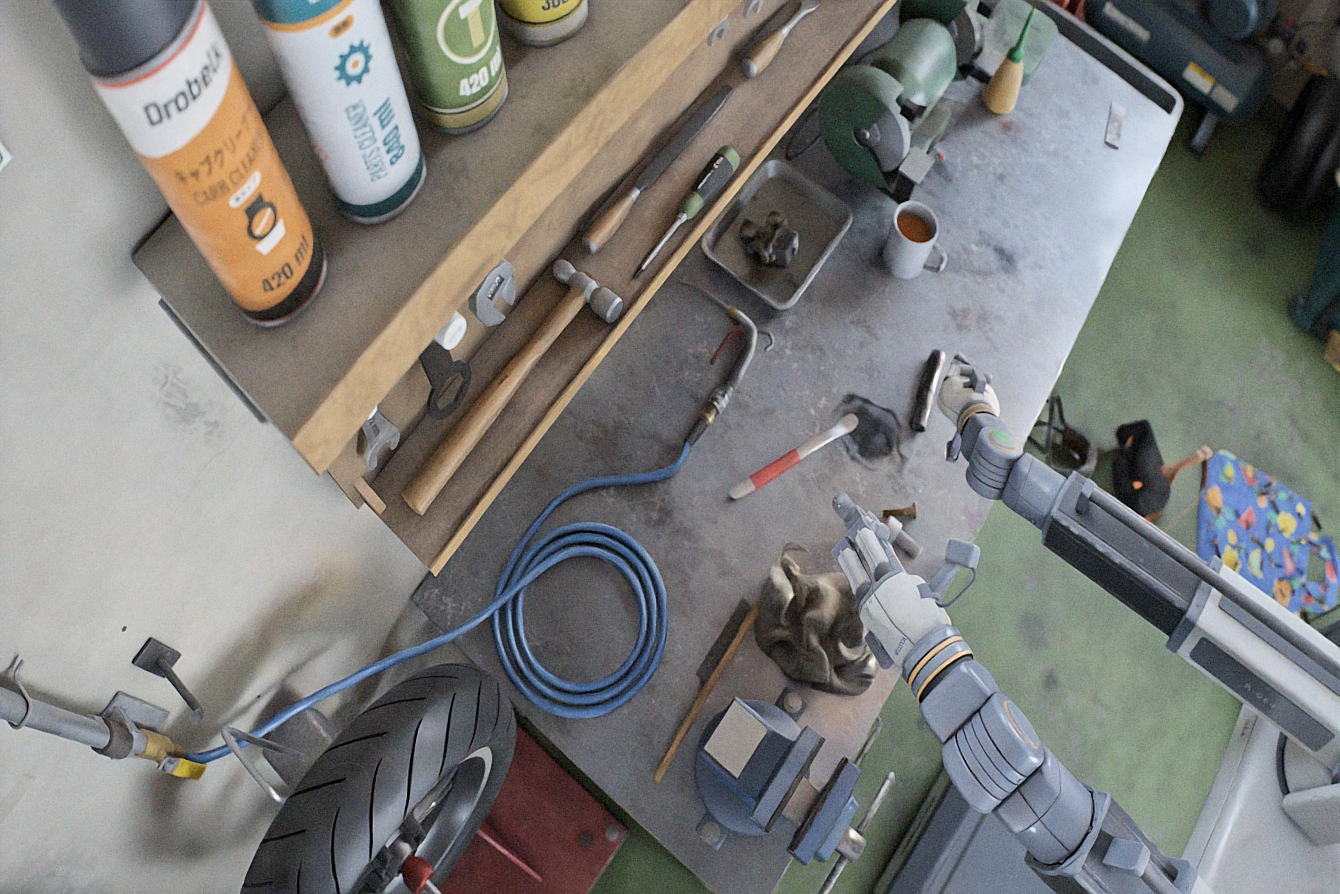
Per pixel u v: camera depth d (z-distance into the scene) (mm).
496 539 1265
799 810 1080
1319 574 2197
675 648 1220
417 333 509
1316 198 2421
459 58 506
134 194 501
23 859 690
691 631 1230
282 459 801
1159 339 2444
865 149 1401
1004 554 2187
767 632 1219
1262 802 919
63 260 474
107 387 559
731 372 1350
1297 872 888
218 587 803
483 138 558
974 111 1601
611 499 1294
